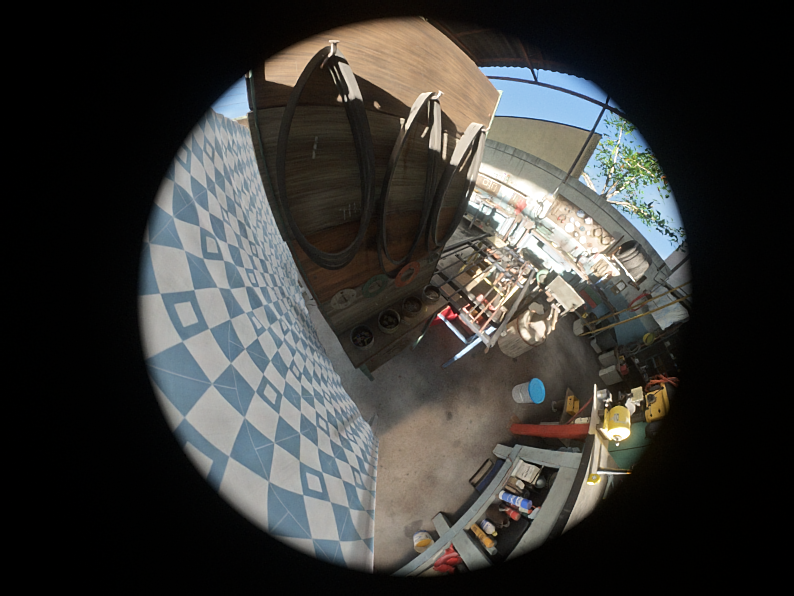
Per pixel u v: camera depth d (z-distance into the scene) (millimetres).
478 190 3430
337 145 155
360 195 252
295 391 188
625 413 306
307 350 390
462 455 929
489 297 2214
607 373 1485
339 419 282
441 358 1502
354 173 210
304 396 207
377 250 395
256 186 357
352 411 431
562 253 2239
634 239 1130
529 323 1385
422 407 1174
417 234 436
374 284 506
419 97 143
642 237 988
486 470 831
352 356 540
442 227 529
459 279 1835
